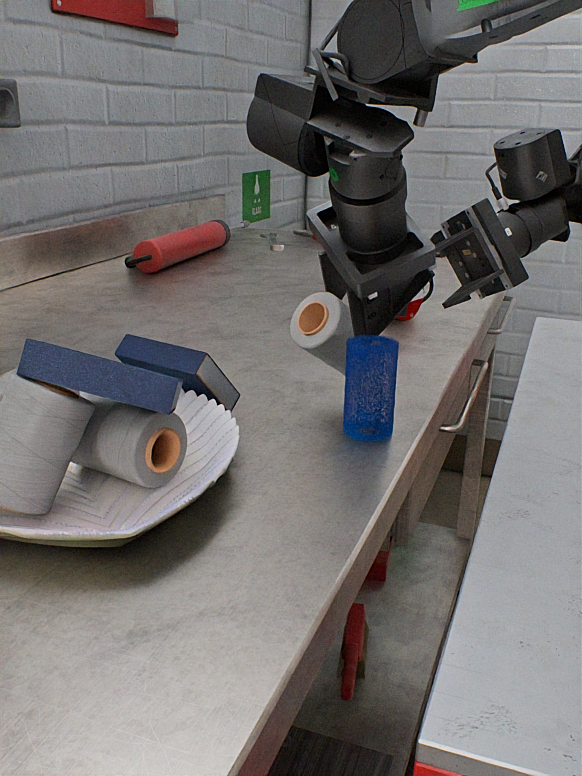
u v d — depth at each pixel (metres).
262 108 0.567
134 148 1.495
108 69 1.377
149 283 1.225
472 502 1.805
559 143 0.798
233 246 1.585
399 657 1.430
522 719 0.392
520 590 0.502
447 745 0.375
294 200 2.379
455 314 1.062
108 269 1.331
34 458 0.464
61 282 1.223
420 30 0.466
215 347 0.891
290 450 0.620
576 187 0.834
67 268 1.305
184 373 0.643
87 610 0.415
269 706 0.351
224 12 1.765
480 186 2.249
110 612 0.413
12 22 1.133
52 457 0.471
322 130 0.534
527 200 0.827
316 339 0.665
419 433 0.659
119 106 1.426
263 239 1.682
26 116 1.193
